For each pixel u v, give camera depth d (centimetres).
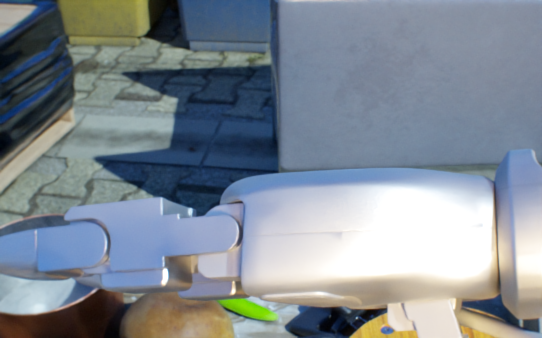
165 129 265.5
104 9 319.1
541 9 164.8
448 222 22.2
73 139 261.1
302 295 22.4
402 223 22.0
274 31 224.7
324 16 164.2
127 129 266.1
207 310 62.2
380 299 23.1
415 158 183.6
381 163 183.8
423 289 22.3
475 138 181.2
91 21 323.3
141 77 301.2
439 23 165.8
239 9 308.4
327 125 177.8
